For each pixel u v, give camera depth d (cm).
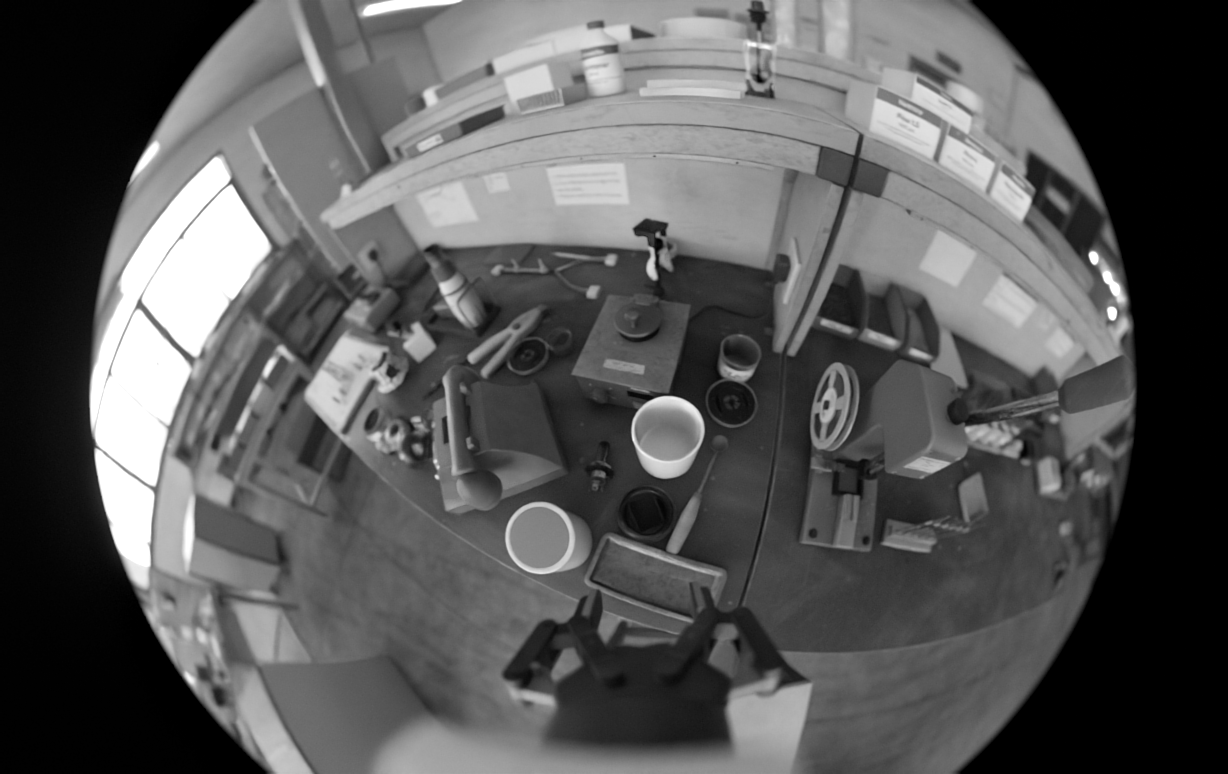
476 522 41.2
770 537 34.2
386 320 69.3
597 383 43.7
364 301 74.7
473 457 34.6
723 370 46.7
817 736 37.5
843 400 29.9
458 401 37.1
